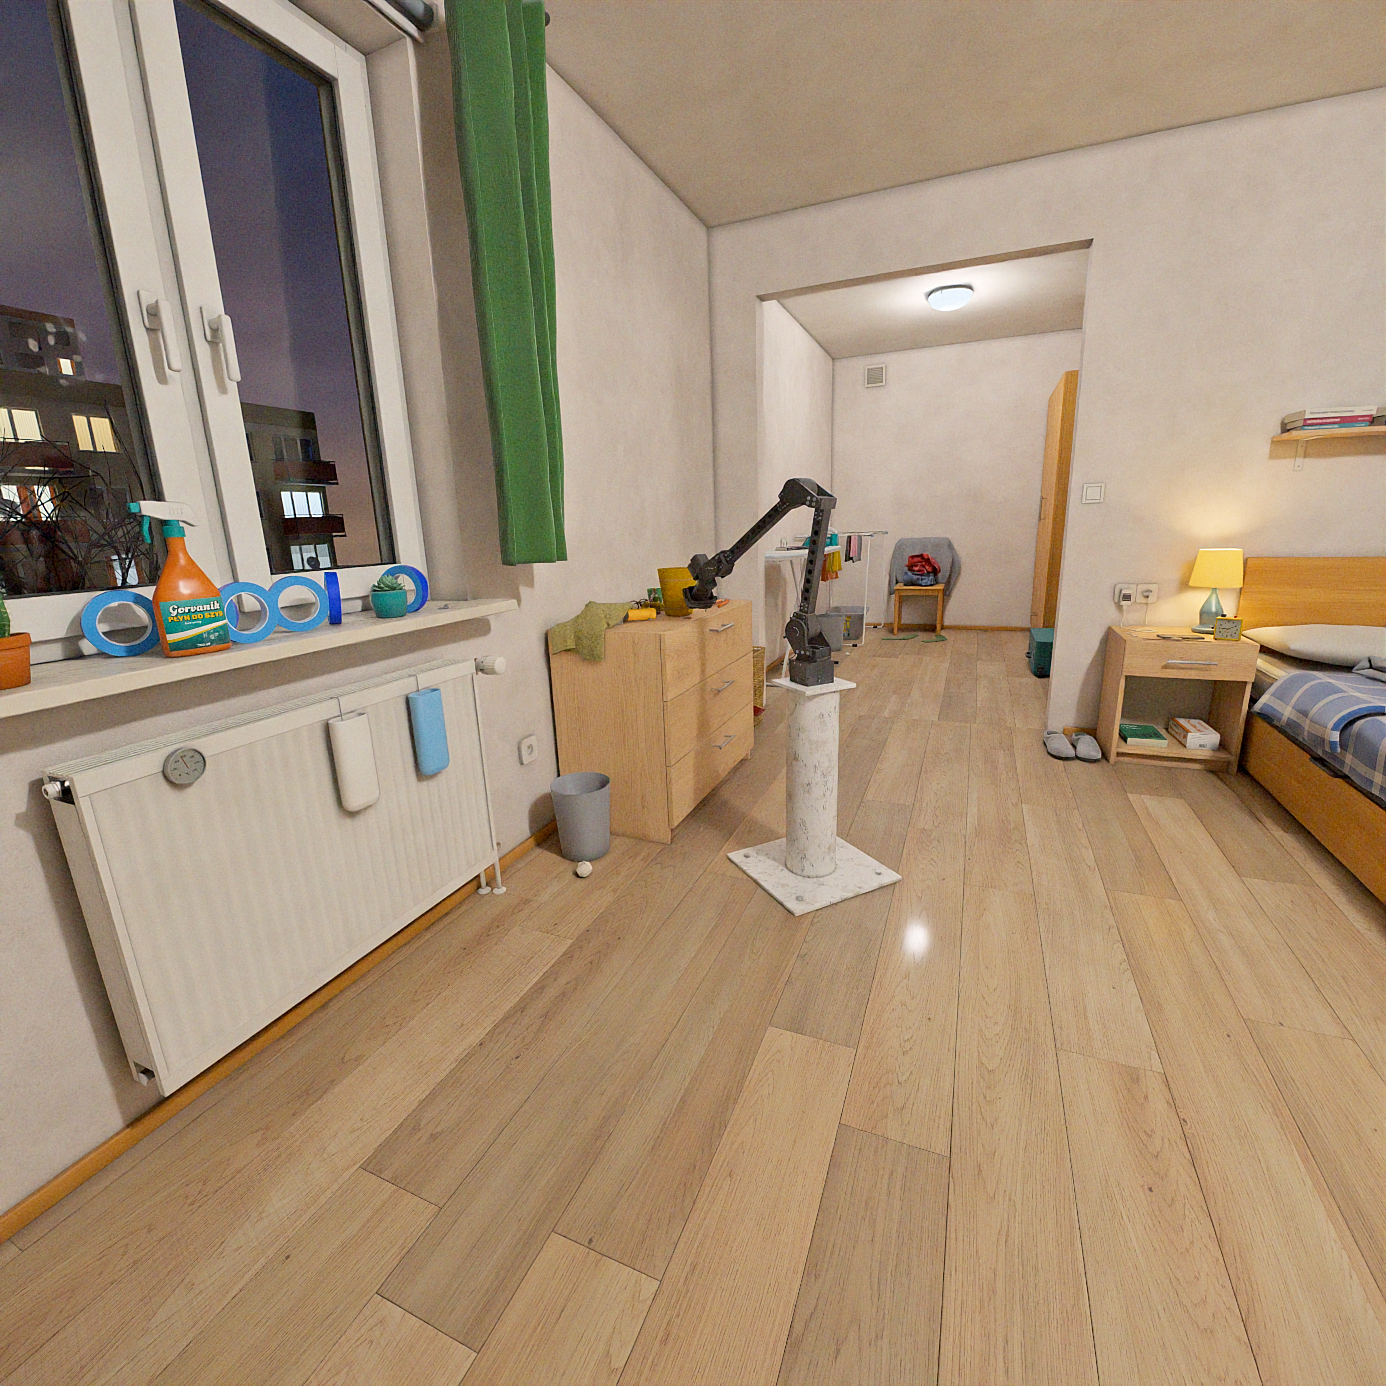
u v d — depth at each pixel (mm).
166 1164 1149
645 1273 959
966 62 2144
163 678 1079
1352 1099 1183
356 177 1622
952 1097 1236
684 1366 847
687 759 2323
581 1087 1291
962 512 6061
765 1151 1143
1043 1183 1065
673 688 2174
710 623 2442
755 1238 1001
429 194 1691
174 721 1224
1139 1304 890
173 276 1289
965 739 3214
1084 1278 926
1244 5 1905
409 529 1858
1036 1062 1305
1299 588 2705
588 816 2122
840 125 2482
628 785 2282
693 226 3178
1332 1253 936
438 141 1704
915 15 1932
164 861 1102
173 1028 1134
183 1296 941
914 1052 1345
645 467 2887
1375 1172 1048
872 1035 1395
